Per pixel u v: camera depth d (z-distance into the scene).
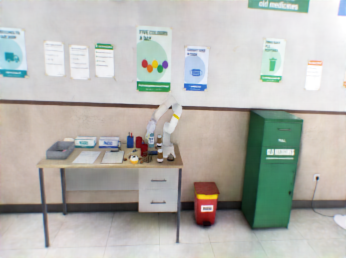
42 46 2.635
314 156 3.291
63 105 2.786
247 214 3.099
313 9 2.883
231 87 2.965
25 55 2.631
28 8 2.546
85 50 2.691
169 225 2.927
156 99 2.892
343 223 3.107
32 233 2.673
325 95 3.126
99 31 2.669
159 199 2.524
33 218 2.908
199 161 3.117
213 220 2.971
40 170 2.326
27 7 2.543
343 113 3.208
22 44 2.606
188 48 2.810
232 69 2.921
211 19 2.776
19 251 2.428
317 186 3.394
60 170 2.876
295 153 2.775
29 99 2.731
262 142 2.712
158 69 2.822
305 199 3.415
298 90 3.071
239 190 3.268
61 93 2.757
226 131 3.075
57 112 2.794
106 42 2.700
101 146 2.767
